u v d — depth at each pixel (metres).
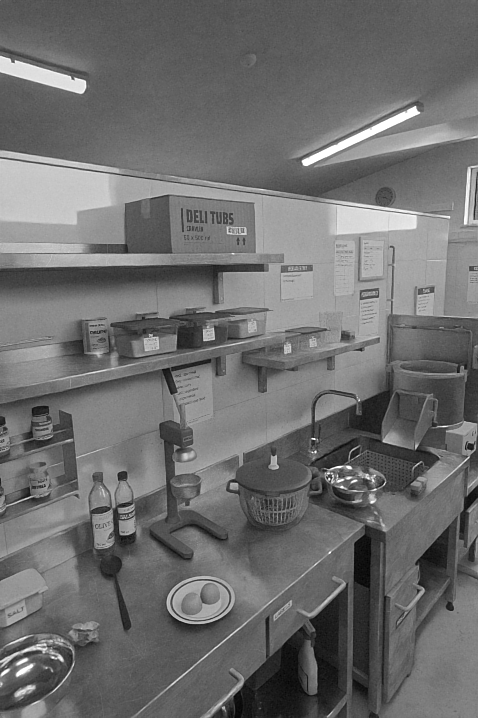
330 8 2.653
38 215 1.382
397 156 5.472
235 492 1.719
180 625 1.254
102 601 1.353
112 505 1.678
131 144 3.919
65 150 3.822
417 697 2.013
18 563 1.430
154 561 1.528
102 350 1.465
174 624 1.259
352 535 1.649
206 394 1.953
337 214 2.519
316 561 1.505
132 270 1.632
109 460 1.648
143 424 1.737
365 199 6.095
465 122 4.184
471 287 5.379
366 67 3.357
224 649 1.204
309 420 2.537
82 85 2.843
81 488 1.581
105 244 1.531
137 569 1.490
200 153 4.358
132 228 1.541
